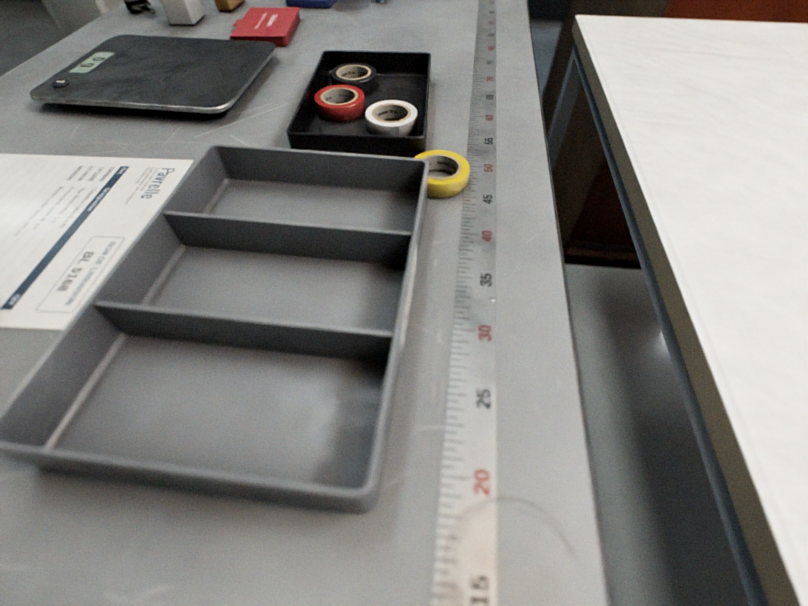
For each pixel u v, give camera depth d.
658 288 0.411
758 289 0.356
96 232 0.341
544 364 0.265
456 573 0.195
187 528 0.207
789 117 0.538
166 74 0.485
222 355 0.264
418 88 0.493
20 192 0.374
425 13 0.663
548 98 1.979
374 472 0.186
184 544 0.202
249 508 0.212
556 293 0.301
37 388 0.219
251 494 0.203
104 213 0.356
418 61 0.503
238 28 0.584
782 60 0.647
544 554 0.200
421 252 0.328
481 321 0.285
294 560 0.198
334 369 0.258
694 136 0.509
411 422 0.241
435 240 0.336
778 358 0.314
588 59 0.670
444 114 0.463
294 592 0.190
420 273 0.314
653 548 0.803
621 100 0.566
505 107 0.473
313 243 0.305
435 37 0.601
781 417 0.285
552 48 2.869
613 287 1.216
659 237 0.399
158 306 0.289
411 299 0.298
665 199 0.432
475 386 0.255
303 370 0.258
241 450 0.227
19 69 0.535
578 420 0.242
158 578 0.194
